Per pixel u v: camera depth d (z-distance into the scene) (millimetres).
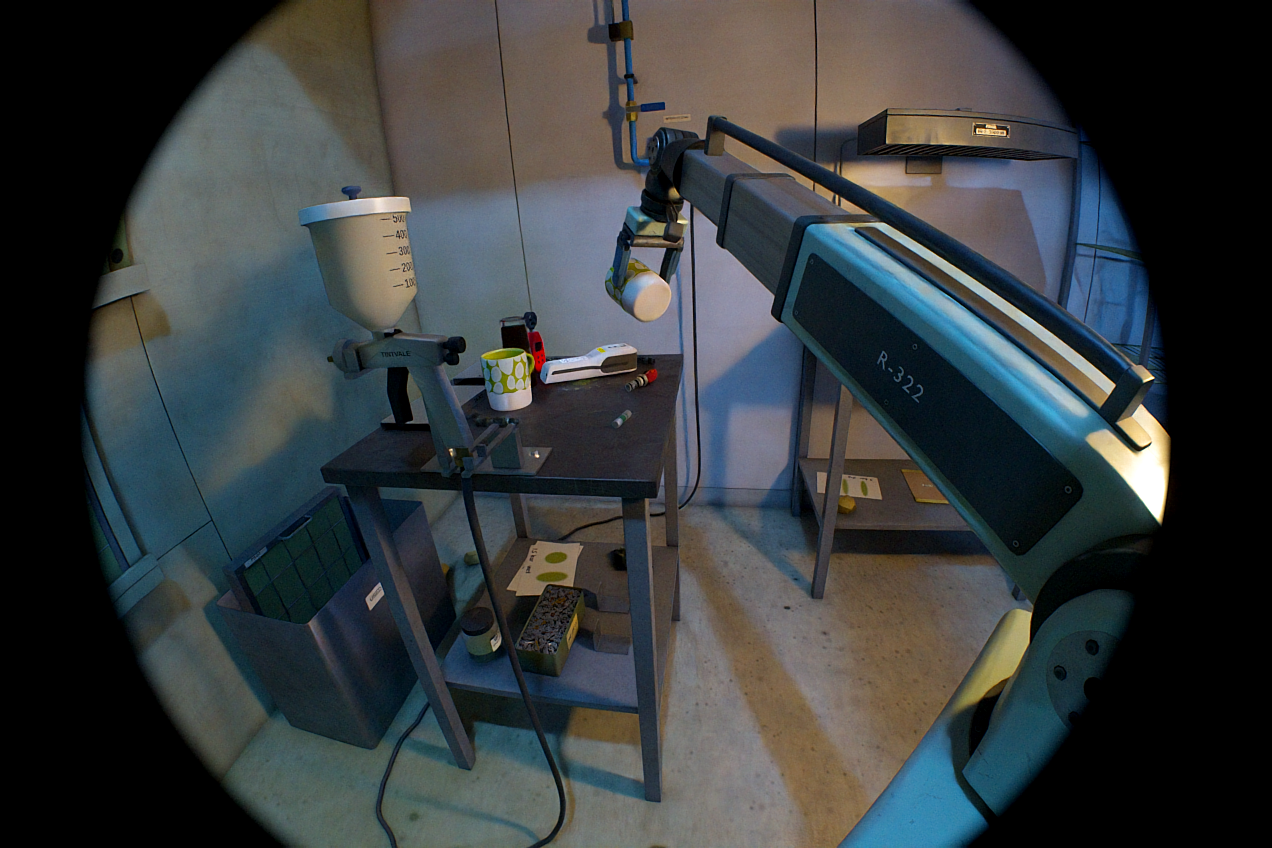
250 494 1182
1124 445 195
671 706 1211
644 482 625
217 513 1081
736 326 1744
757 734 1116
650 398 907
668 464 1261
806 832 888
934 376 276
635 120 1451
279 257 1256
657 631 1082
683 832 918
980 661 321
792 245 389
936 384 276
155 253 893
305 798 973
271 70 1131
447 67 1541
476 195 1711
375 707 1127
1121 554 163
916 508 1470
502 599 1208
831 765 1020
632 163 1582
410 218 1786
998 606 1391
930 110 1021
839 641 1355
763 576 1642
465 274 1842
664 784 1021
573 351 1894
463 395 941
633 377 1035
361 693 1080
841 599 1509
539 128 1582
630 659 1015
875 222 385
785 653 1336
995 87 1274
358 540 1429
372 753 1103
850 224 377
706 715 1178
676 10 1366
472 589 1674
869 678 1226
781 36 1347
